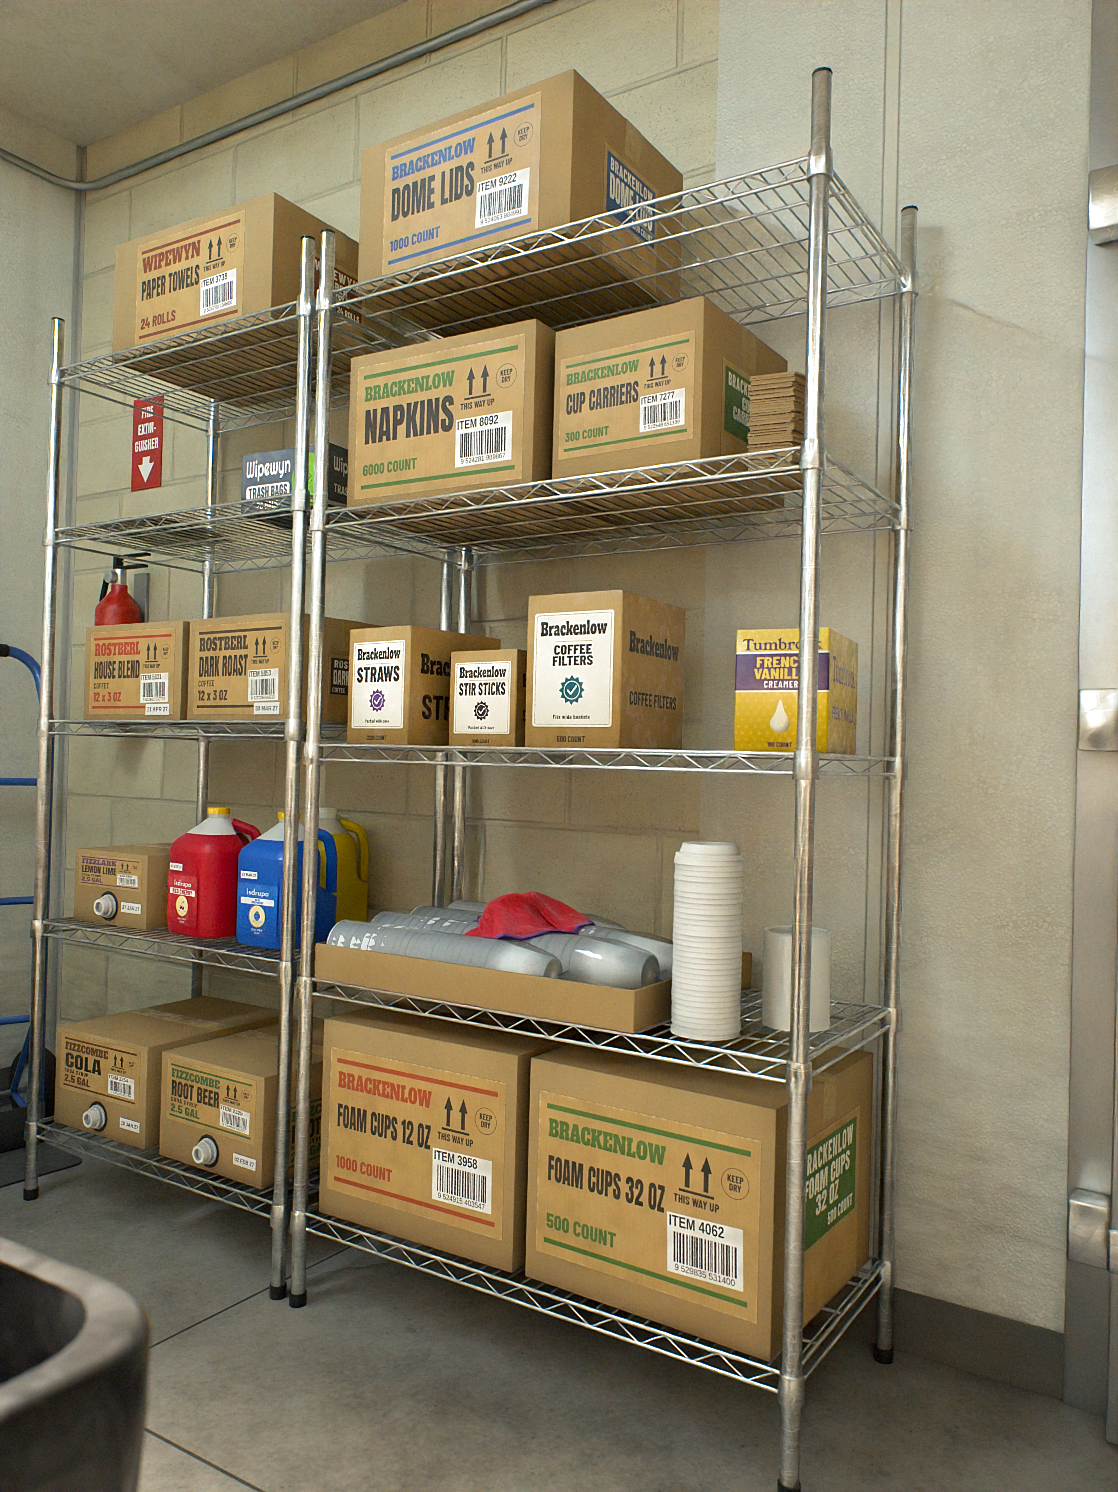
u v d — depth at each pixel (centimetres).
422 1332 182.6
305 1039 190.3
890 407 185.3
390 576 243.8
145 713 225.5
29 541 296.8
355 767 248.0
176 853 218.8
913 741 182.0
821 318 143.8
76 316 307.0
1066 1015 168.7
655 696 177.5
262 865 205.3
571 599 172.6
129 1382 40.5
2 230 289.2
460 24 236.8
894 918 177.5
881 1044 183.6
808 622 143.3
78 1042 229.6
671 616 182.0
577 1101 164.0
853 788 187.2
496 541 214.7
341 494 209.8
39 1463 37.4
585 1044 160.9
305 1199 190.4
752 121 199.9
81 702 302.7
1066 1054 168.5
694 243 205.6
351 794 248.5
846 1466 150.3
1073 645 169.3
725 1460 150.9
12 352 292.0
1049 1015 170.0
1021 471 174.0
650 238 189.1
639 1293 157.4
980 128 178.5
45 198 299.1
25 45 263.9
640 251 186.4
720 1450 153.1
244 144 272.5
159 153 286.9
